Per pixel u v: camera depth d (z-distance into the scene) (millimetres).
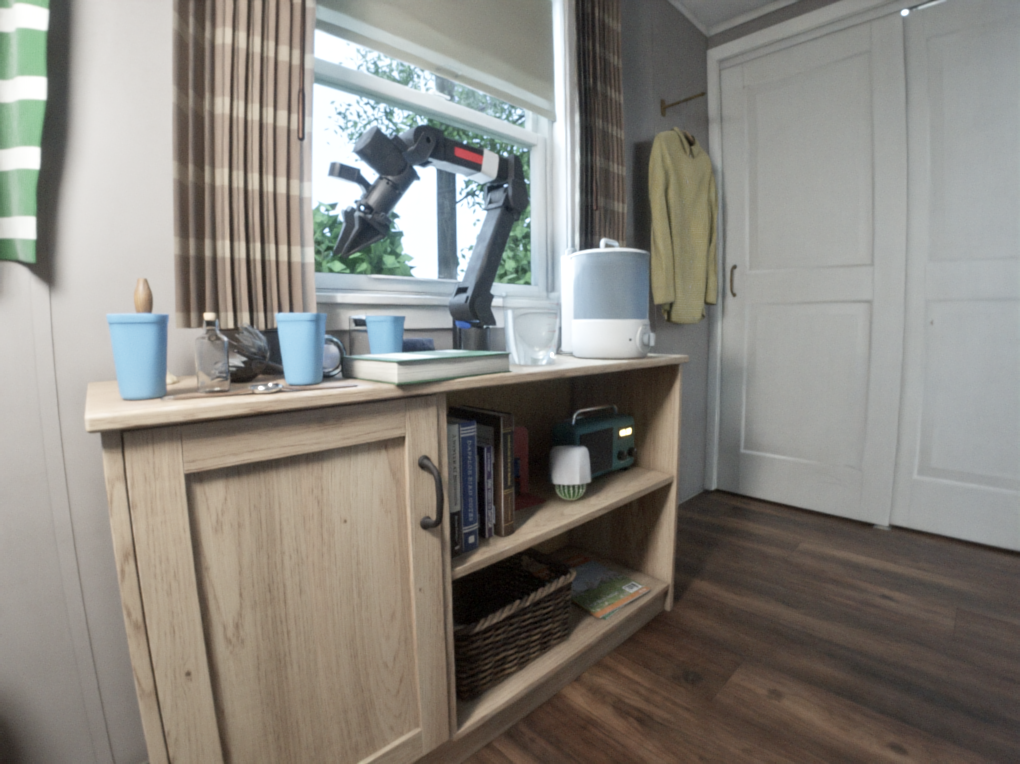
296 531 607
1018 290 1463
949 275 1604
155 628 490
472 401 1267
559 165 1508
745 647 1140
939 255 1627
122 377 516
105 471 457
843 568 1496
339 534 648
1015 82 1414
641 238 1805
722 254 2194
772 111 1976
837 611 1262
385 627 704
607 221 1494
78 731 722
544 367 927
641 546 1373
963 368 1593
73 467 718
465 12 1223
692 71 2040
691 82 2036
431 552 746
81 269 713
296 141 844
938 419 1657
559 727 917
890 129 1668
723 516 1981
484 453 897
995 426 1532
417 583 731
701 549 1690
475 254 1016
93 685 736
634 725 915
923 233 1652
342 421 636
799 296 1964
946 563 1475
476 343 993
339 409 632
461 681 879
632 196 1751
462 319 997
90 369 729
